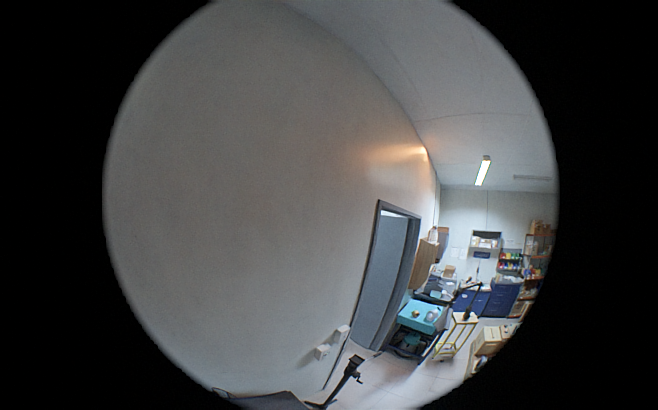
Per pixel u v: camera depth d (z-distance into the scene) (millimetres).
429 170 1816
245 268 341
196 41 124
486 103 550
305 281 479
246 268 343
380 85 846
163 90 127
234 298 305
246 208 351
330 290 564
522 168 819
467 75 452
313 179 495
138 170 126
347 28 466
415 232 1470
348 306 660
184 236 231
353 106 632
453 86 625
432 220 2125
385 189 835
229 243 316
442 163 1917
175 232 214
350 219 629
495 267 1614
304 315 472
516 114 350
